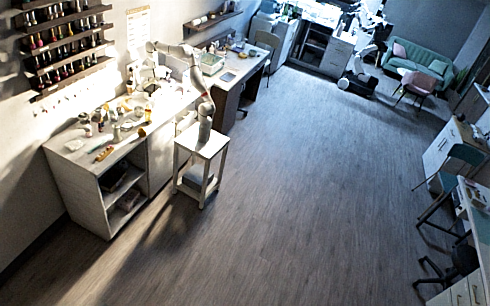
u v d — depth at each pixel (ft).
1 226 4.902
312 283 7.075
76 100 5.638
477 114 14.679
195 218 7.800
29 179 5.223
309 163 10.677
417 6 18.728
